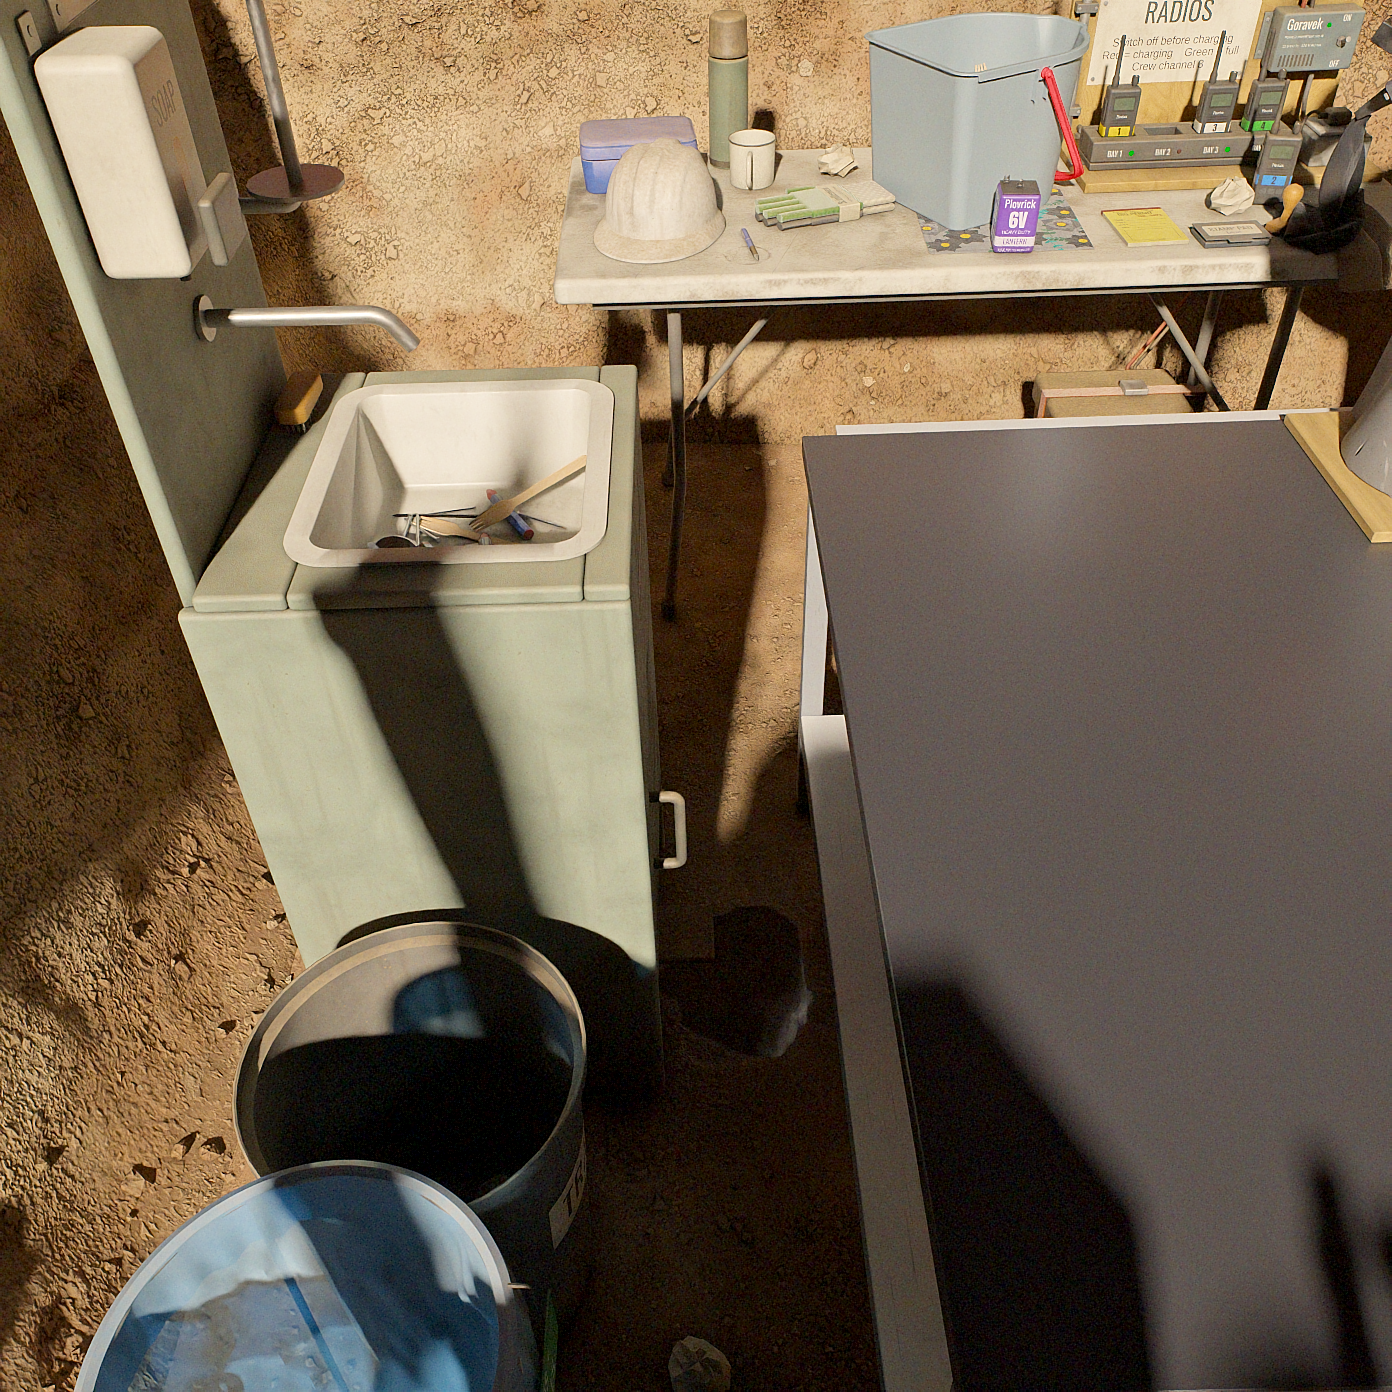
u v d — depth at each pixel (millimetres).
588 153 2382
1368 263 2133
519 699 1320
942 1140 991
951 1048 1051
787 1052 1878
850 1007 1662
